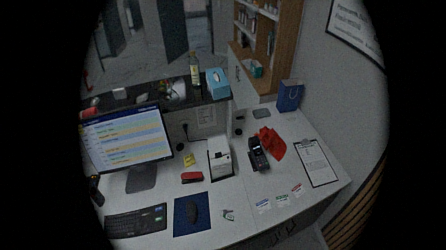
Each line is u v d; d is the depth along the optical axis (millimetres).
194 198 839
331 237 1128
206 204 819
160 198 831
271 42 1683
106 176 891
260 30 1570
